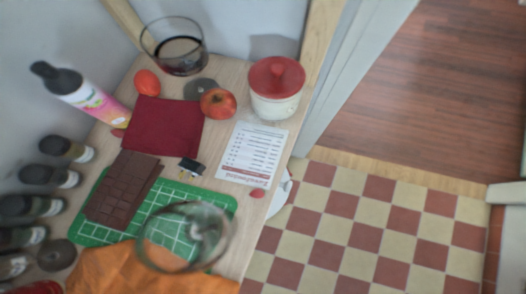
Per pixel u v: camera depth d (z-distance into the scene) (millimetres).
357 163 1363
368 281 1198
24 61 371
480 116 1428
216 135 523
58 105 446
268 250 1249
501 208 1228
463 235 1247
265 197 484
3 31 335
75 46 437
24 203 397
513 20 1612
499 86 1480
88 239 466
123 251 437
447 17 1632
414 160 1364
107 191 477
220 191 489
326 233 1266
